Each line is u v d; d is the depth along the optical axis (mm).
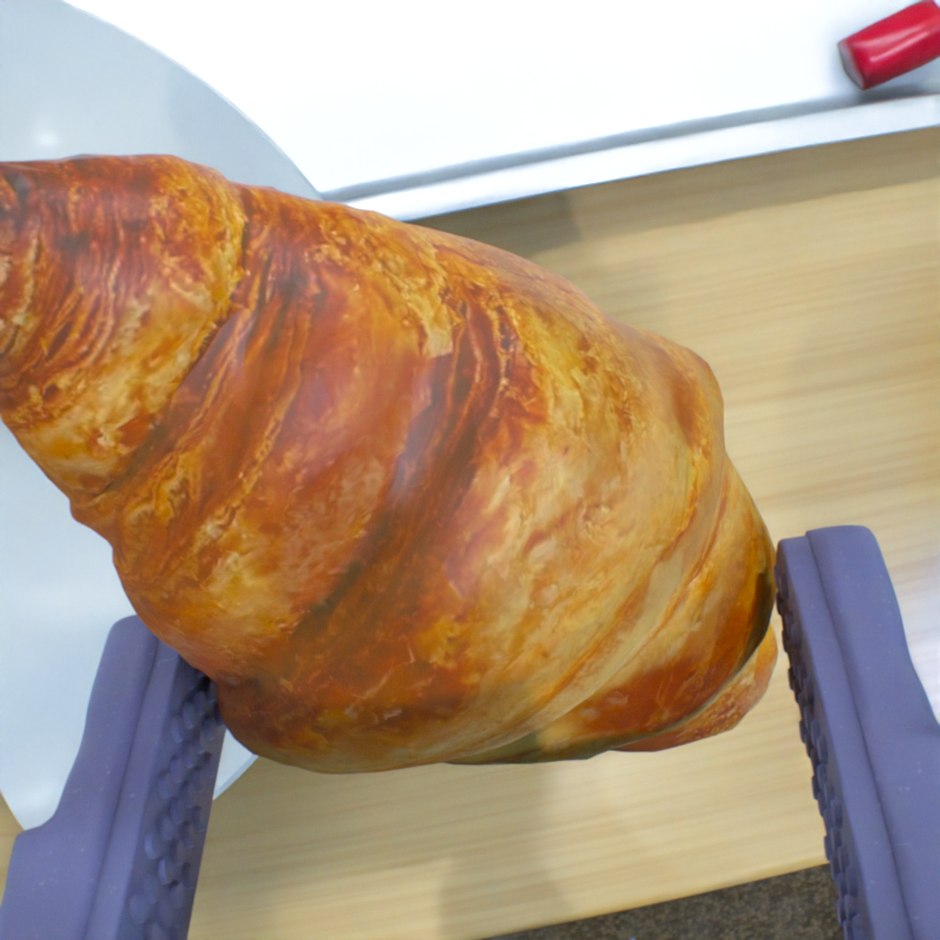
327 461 122
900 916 115
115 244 113
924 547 312
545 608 130
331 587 131
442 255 134
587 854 316
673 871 317
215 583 130
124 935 130
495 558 126
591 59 299
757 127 289
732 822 316
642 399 135
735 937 1226
